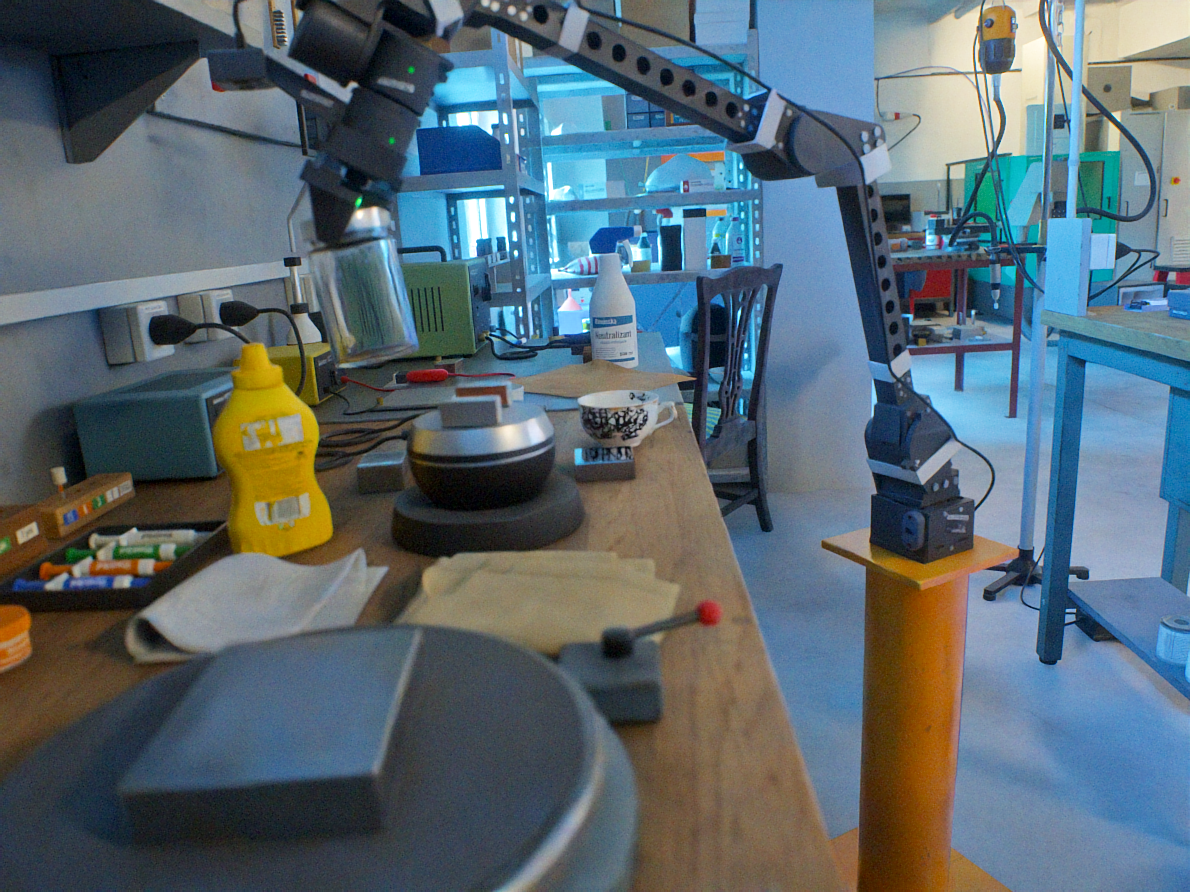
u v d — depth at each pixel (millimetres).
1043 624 2050
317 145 635
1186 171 7212
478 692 383
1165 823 1499
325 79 1945
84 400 950
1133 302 1808
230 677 357
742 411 3826
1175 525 1969
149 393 966
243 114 1468
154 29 915
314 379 1338
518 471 699
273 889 270
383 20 646
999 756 1732
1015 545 2800
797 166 861
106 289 1049
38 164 953
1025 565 2487
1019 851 1468
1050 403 4711
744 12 3073
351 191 633
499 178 2259
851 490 3468
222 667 366
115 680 518
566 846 291
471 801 308
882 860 1189
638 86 786
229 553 728
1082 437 4003
